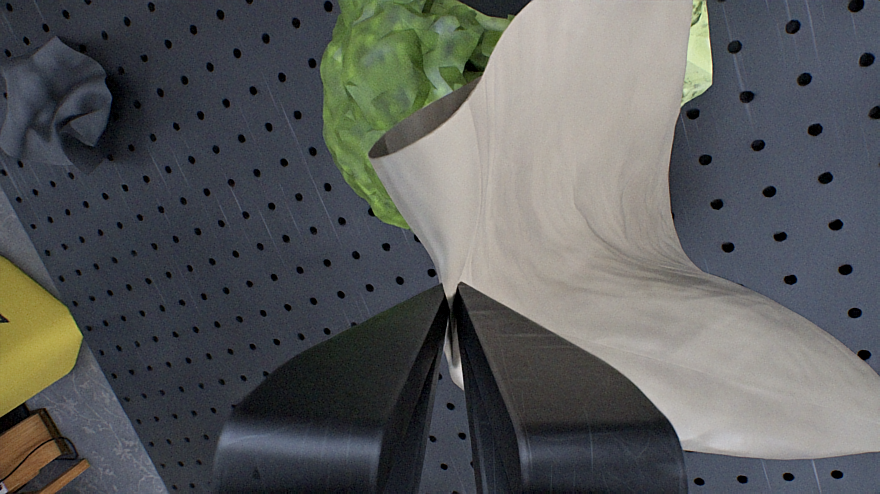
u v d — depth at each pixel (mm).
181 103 420
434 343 120
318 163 398
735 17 287
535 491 69
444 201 119
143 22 407
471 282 153
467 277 149
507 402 79
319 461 70
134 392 555
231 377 501
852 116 284
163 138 437
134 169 458
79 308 540
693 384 168
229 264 457
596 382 84
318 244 421
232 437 71
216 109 411
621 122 219
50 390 2036
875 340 315
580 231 220
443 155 116
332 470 69
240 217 437
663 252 267
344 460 70
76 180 484
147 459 1977
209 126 418
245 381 497
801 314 323
